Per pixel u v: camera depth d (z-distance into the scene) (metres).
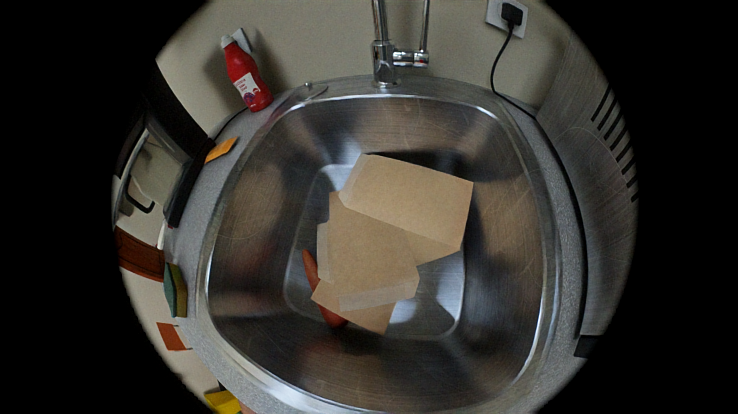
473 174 0.258
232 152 0.201
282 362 0.085
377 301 0.188
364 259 0.223
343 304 0.189
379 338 0.195
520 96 0.195
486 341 0.113
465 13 0.091
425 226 0.245
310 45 0.191
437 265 0.250
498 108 0.176
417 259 0.225
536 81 0.138
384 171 0.290
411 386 0.080
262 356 0.080
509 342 0.079
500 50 0.120
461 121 0.210
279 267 0.249
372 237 0.245
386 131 0.263
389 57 0.162
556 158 0.127
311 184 0.348
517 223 0.133
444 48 0.175
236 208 0.163
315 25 0.149
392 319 0.217
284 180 0.261
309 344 0.140
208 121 0.346
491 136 0.189
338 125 0.264
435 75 0.236
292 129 0.252
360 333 0.206
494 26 0.088
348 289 0.200
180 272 0.106
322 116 0.247
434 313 0.213
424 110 0.211
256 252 0.198
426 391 0.069
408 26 0.149
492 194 0.194
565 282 0.063
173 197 0.145
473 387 0.056
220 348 0.061
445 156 0.287
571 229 0.083
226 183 0.160
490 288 0.155
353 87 0.224
